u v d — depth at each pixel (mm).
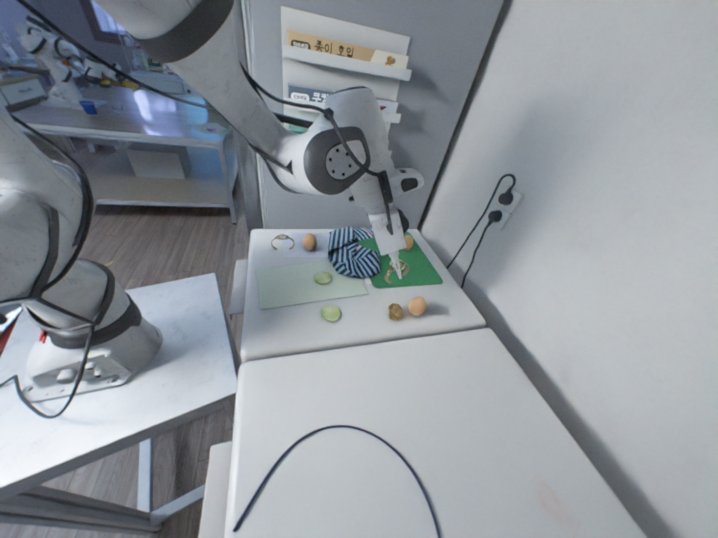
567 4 572
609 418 534
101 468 1023
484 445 443
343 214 1016
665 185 441
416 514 361
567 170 588
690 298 420
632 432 499
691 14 405
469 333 628
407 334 603
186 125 2040
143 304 664
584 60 546
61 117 1751
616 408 522
